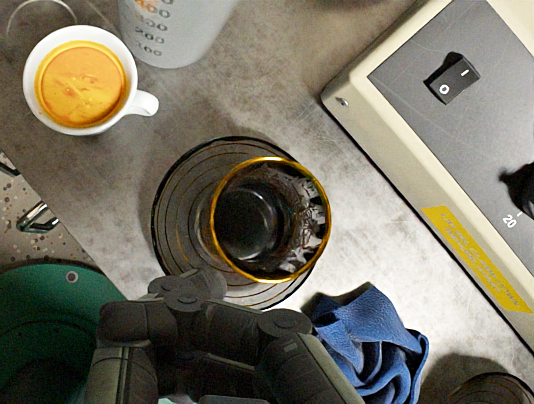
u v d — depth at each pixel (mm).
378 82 306
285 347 148
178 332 167
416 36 296
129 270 321
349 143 371
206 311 166
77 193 326
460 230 322
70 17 352
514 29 282
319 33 387
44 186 323
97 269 1153
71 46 310
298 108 370
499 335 360
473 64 291
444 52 294
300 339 151
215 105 358
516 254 300
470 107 295
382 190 368
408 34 298
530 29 281
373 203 364
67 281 1090
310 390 130
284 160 260
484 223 303
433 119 301
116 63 313
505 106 290
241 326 160
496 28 284
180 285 200
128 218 329
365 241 356
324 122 371
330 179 362
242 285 324
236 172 256
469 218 306
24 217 390
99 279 1105
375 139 334
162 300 171
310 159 363
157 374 169
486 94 291
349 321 318
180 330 166
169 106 352
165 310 167
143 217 331
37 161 326
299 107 370
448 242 346
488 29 285
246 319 162
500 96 289
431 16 293
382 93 306
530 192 277
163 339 165
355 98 320
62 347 972
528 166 291
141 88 351
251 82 367
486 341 357
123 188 333
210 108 357
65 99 302
